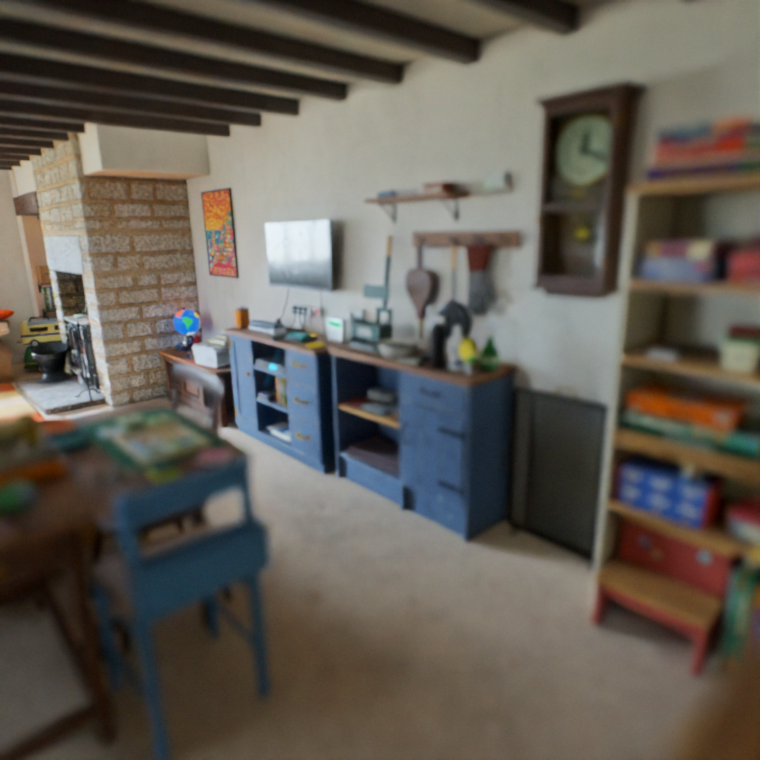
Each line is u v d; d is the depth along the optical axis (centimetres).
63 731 151.1
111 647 174.3
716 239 186.9
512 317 257.7
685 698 172.6
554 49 219.1
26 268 642.3
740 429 170.0
